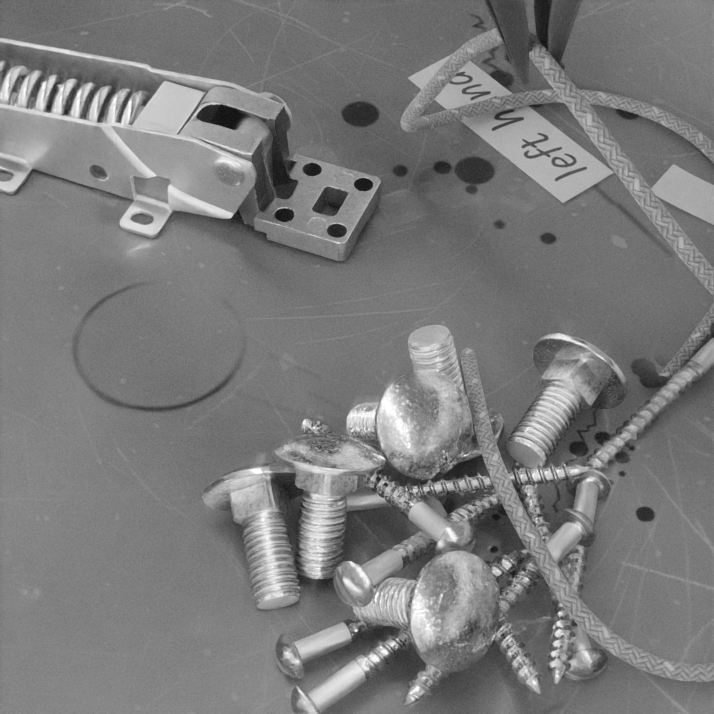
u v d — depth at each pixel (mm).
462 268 542
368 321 527
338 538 459
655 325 528
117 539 475
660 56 609
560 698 446
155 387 509
